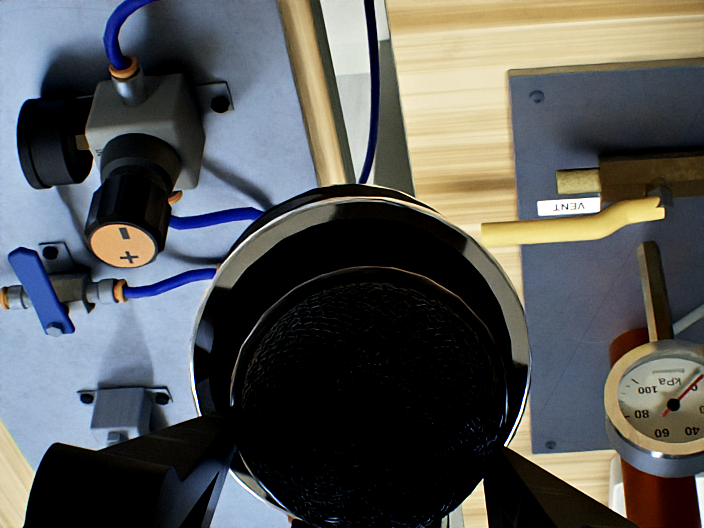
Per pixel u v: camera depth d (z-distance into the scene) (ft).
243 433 0.845
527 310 2.203
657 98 1.818
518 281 2.174
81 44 1.691
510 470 0.806
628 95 1.816
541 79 1.800
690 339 2.253
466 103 1.867
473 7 1.730
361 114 5.304
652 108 1.833
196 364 0.970
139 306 2.125
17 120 1.693
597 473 2.647
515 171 1.947
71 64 1.719
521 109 1.846
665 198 1.826
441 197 2.022
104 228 1.564
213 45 1.688
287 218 0.959
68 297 2.010
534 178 1.955
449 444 0.762
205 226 1.881
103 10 1.645
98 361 2.250
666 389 1.862
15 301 2.035
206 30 1.669
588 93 1.817
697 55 1.776
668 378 1.875
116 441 2.242
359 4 3.898
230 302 0.966
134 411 2.267
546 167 1.935
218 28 1.666
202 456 0.729
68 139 1.690
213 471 0.782
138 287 2.020
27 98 1.769
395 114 3.769
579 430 2.487
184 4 1.636
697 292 2.151
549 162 1.927
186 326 2.162
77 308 2.022
